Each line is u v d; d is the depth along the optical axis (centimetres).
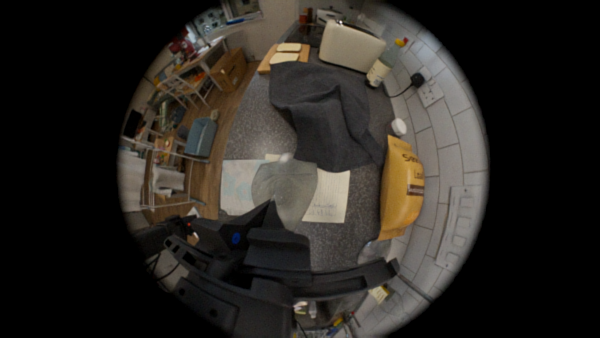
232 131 29.1
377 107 33.1
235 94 128.9
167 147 72.5
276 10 46.0
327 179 28.8
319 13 32.3
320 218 27.4
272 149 29.0
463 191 7.1
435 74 9.6
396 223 19.0
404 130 25.8
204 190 110.4
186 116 121.0
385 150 30.9
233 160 27.2
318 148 25.4
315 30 40.8
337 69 34.6
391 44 21.0
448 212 10.5
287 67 30.0
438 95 11.6
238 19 47.0
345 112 28.4
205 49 58.0
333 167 27.5
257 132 29.4
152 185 35.1
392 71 28.4
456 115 8.0
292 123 30.2
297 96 30.9
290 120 30.3
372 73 27.1
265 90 31.4
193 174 111.5
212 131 112.8
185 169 111.1
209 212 107.3
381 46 18.6
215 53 93.0
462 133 7.4
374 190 29.1
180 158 96.6
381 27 19.4
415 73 15.7
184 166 111.5
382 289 15.9
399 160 21.3
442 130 13.6
